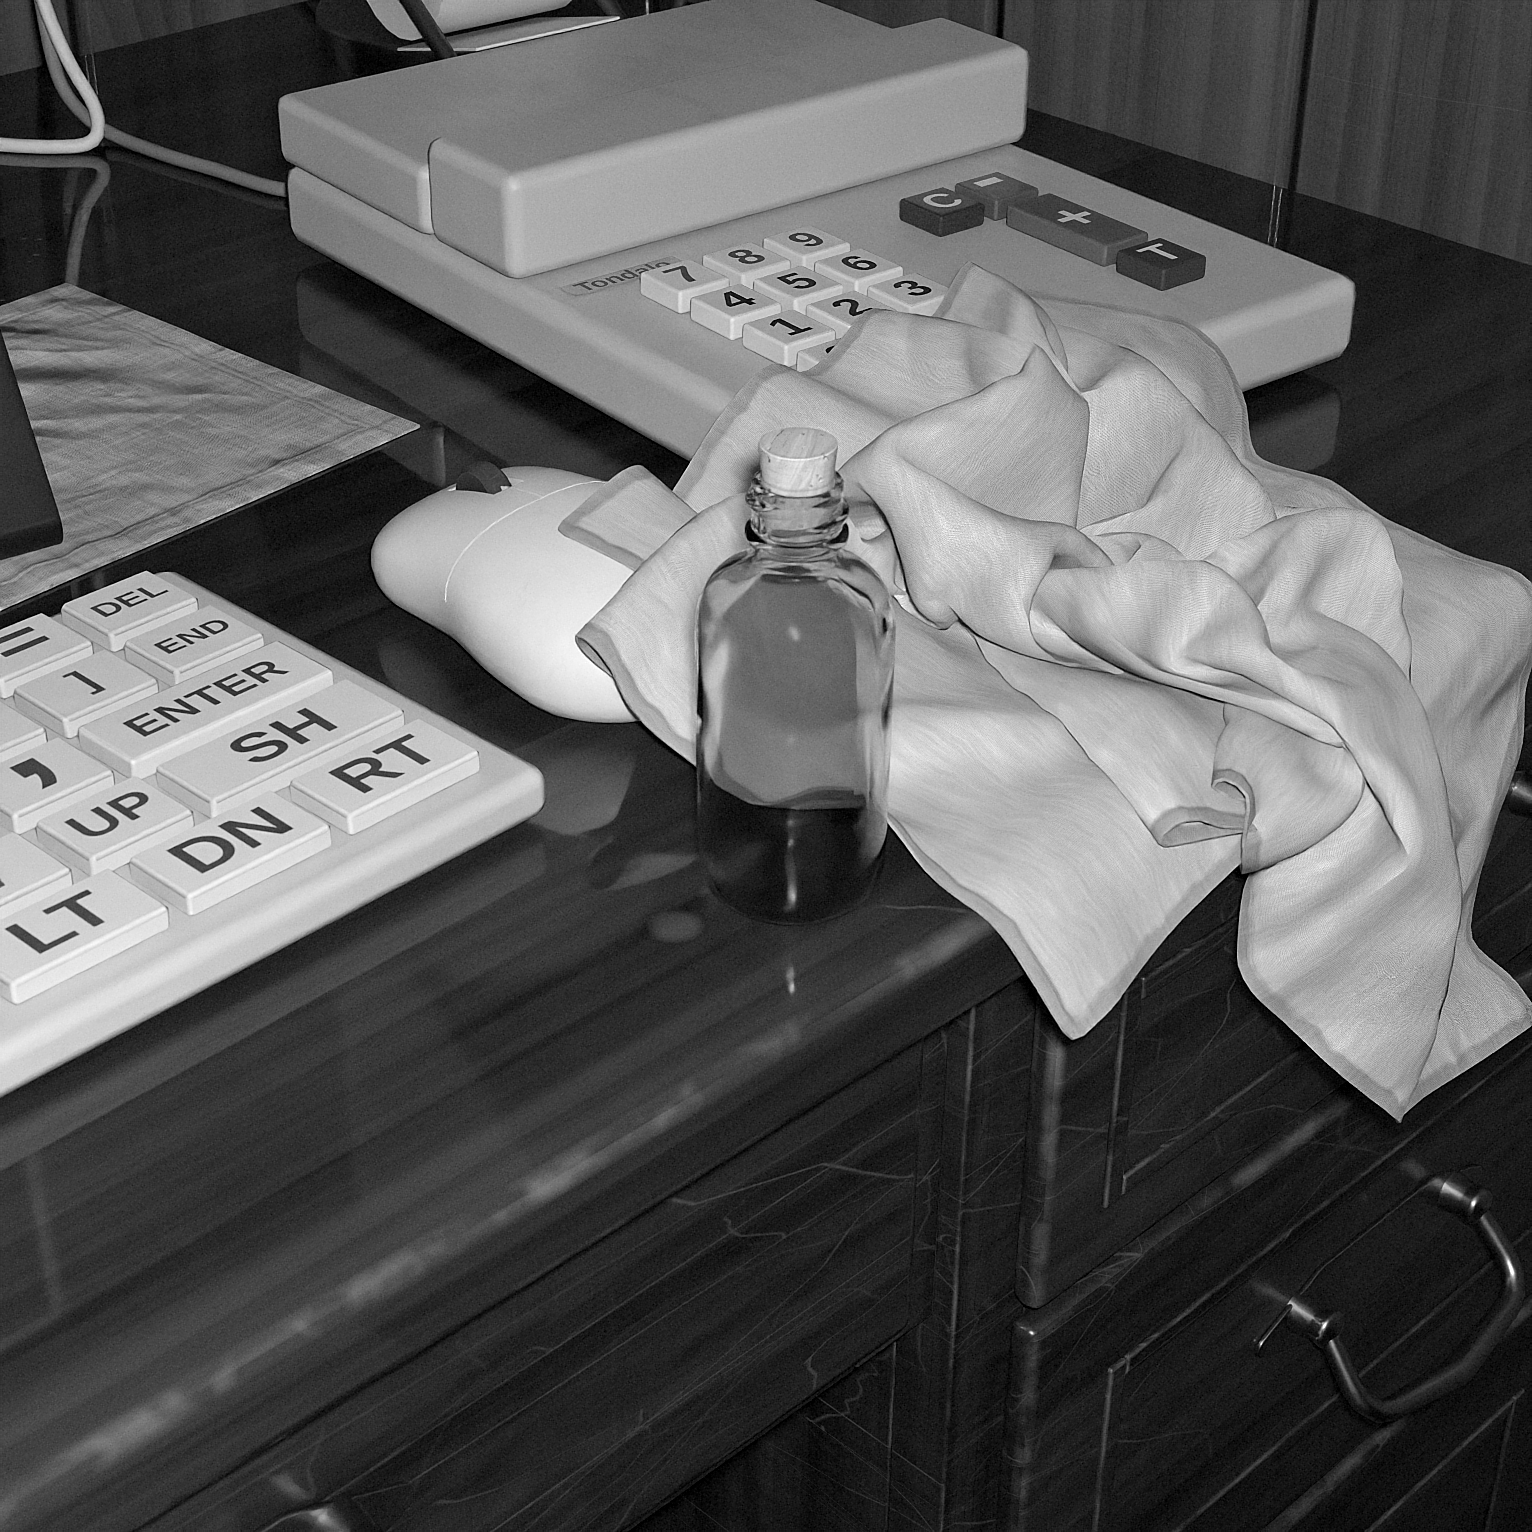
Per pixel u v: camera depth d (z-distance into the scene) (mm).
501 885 583
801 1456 760
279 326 835
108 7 1093
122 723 599
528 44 901
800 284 769
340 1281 480
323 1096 523
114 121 990
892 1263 644
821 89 834
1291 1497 861
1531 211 919
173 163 950
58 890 551
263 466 751
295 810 570
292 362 812
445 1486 553
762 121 817
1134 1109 687
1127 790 608
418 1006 547
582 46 900
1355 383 807
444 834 580
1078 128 994
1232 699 627
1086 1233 695
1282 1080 741
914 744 617
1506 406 794
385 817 577
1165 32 999
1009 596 632
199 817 579
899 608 676
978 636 662
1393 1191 825
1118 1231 707
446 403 789
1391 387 805
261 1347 467
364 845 570
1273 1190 764
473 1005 548
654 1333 585
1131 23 1009
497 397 793
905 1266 649
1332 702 621
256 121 992
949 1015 579
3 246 887
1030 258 807
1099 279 793
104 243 890
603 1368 577
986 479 667
